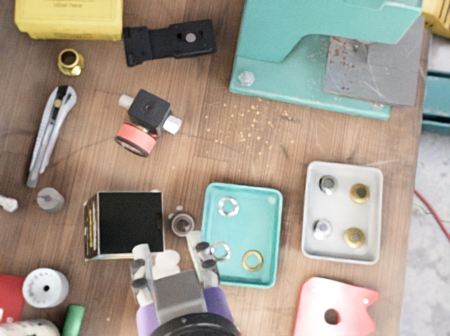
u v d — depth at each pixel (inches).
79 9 31.04
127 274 30.66
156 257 30.92
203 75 33.10
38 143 31.38
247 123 32.66
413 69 31.27
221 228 31.24
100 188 31.50
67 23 30.85
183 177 31.85
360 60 31.32
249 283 30.43
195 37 31.91
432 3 71.50
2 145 31.71
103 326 30.09
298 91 32.45
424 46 34.14
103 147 31.97
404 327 67.61
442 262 69.34
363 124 32.99
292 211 31.78
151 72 32.98
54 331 29.10
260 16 27.77
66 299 30.26
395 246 31.69
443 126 68.66
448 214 70.55
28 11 30.86
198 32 32.04
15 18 30.76
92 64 32.89
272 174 32.14
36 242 30.76
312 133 32.73
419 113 33.29
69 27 31.16
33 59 32.77
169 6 33.84
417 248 69.53
